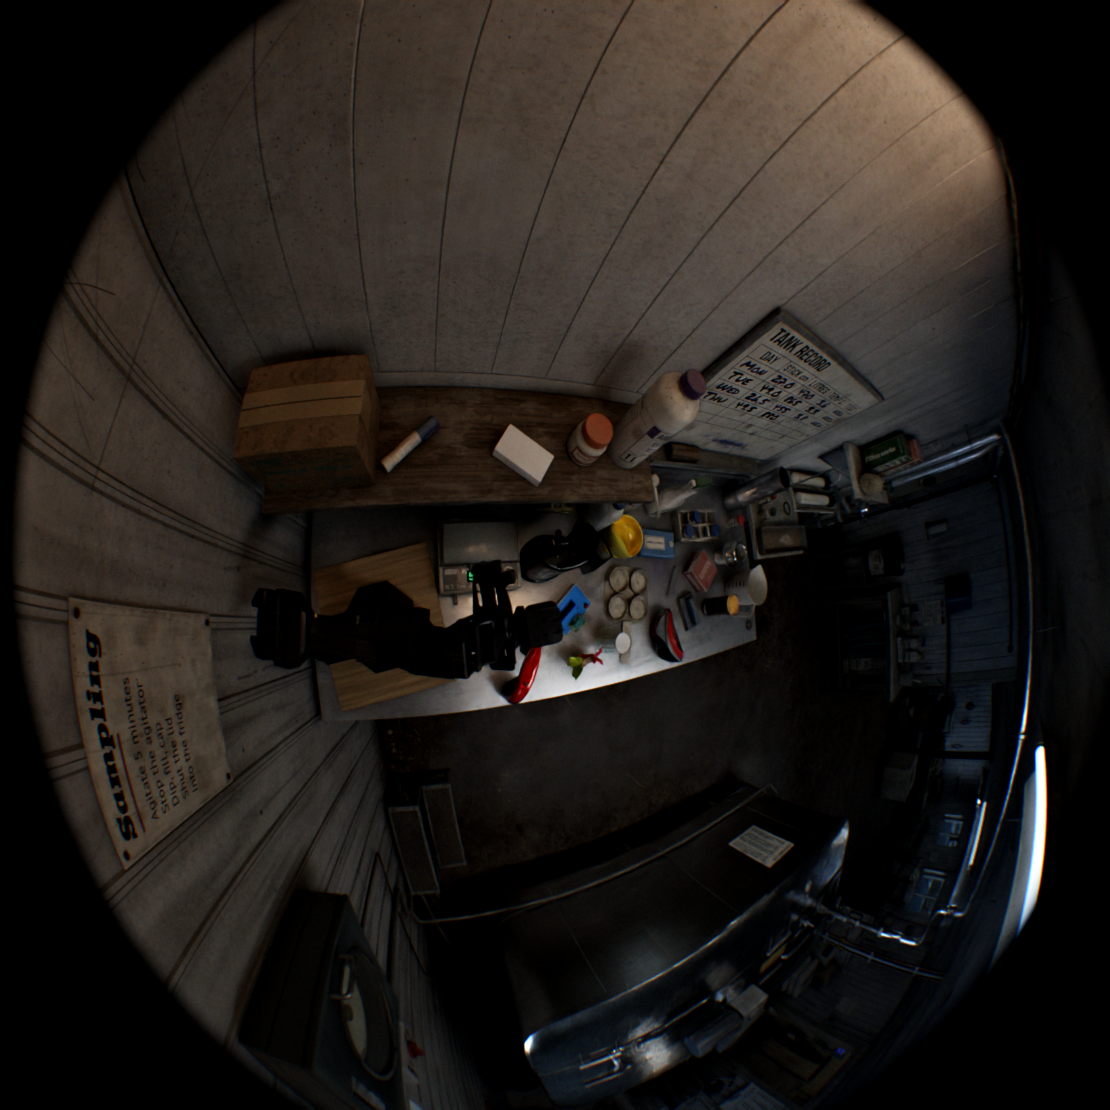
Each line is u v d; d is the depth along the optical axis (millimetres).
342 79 79
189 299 176
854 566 2841
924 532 2029
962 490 1590
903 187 133
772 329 448
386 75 96
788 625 2683
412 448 515
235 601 404
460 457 557
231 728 326
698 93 140
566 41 102
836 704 2917
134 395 129
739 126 164
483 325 443
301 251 229
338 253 257
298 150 121
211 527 337
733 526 1319
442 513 915
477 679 880
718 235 306
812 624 2849
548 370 575
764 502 1417
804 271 332
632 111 170
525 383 602
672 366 585
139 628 154
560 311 439
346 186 186
